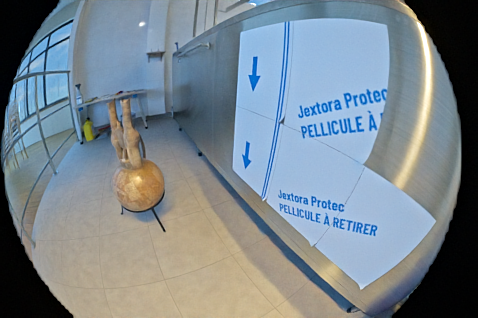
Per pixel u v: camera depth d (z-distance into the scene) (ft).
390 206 0.557
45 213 1.343
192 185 3.116
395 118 0.496
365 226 0.719
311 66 0.900
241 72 1.604
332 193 0.972
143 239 1.854
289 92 1.144
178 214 2.413
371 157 0.682
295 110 1.141
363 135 0.708
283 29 0.967
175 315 0.940
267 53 1.209
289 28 0.917
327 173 0.995
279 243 1.999
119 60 4.887
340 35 0.615
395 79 0.425
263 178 1.686
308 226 1.212
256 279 1.496
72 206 1.915
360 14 0.410
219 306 1.142
